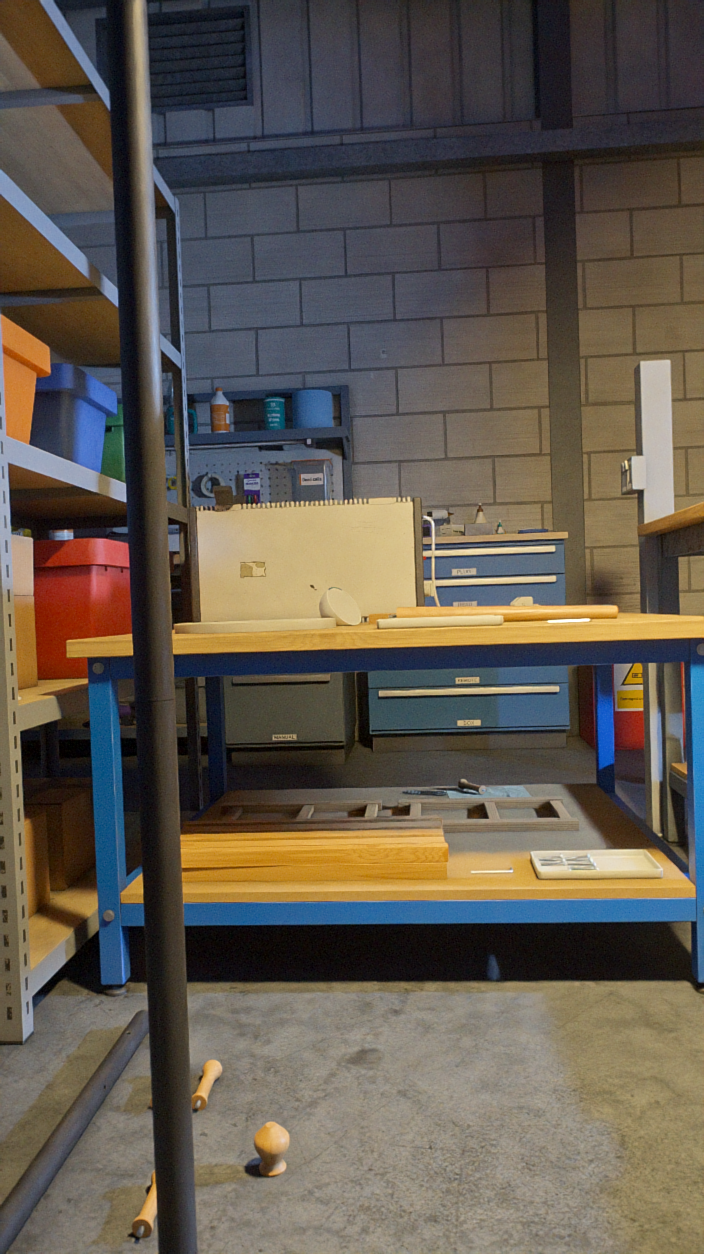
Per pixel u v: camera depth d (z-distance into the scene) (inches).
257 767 154.14
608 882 61.96
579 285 173.64
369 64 183.16
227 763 159.26
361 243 176.57
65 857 75.44
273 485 177.36
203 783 141.51
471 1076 51.22
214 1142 45.74
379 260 176.41
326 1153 44.49
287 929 75.75
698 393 172.52
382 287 176.53
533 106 180.92
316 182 177.00
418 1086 50.36
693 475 173.08
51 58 74.20
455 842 73.72
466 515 176.59
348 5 183.39
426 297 175.93
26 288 78.43
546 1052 53.63
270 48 184.59
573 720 176.19
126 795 134.28
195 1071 52.88
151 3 186.46
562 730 163.18
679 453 173.16
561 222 173.56
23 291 78.97
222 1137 46.15
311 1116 47.77
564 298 173.94
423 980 64.51
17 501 87.67
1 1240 37.63
